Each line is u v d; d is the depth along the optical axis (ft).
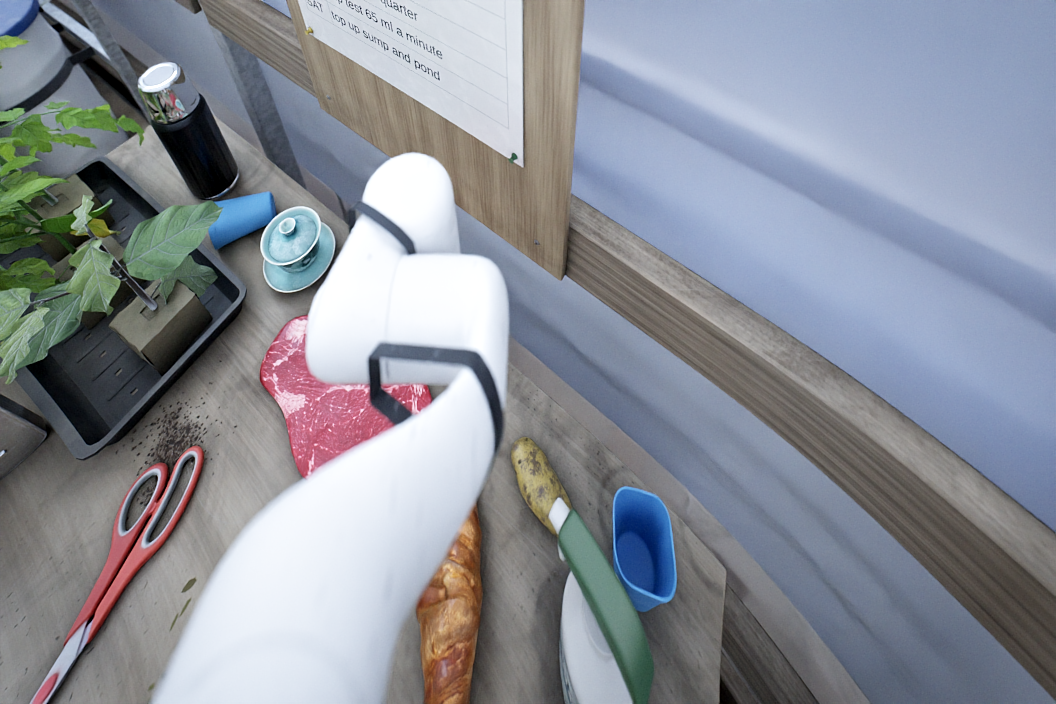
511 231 2.470
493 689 2.142
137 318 2.738
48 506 2.570
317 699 0.737
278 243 2.952
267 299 3.025
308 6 2.569
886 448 1.747
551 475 2.383
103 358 2.876
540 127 1.939
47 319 2.494
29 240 2.786
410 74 2.308
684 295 2.023
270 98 4.385
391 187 1.453
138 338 2.676
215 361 2.823
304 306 2.993
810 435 1.938
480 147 2.270
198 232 2.656
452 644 2.079
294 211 3.124
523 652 2.179
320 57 2.798
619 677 1.814
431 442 0.946
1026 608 1.728
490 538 2.341
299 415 2.594
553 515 1.786
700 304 2.000
